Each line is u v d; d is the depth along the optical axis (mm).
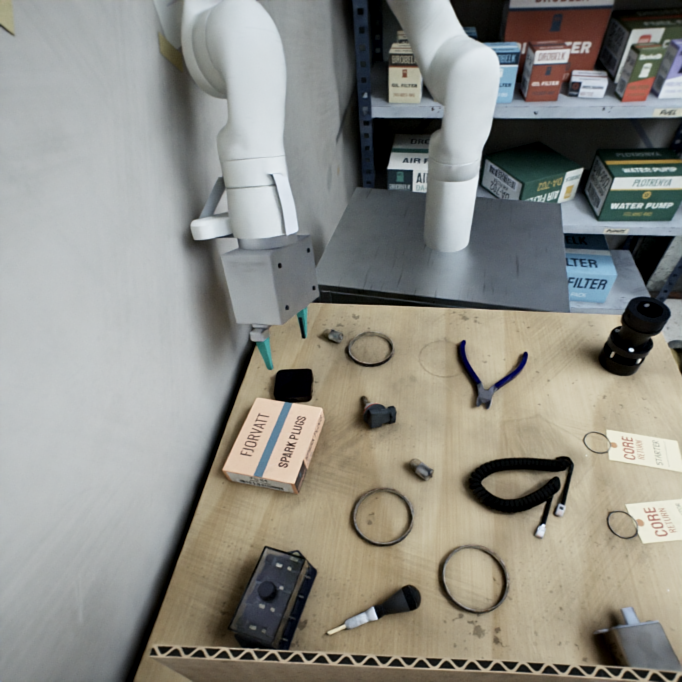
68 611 368
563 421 572
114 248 399
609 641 404
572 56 1358
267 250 487
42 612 342
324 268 852
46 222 326
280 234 488
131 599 452
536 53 1225
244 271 487
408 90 1315
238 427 582
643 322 544
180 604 447
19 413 312
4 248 295
